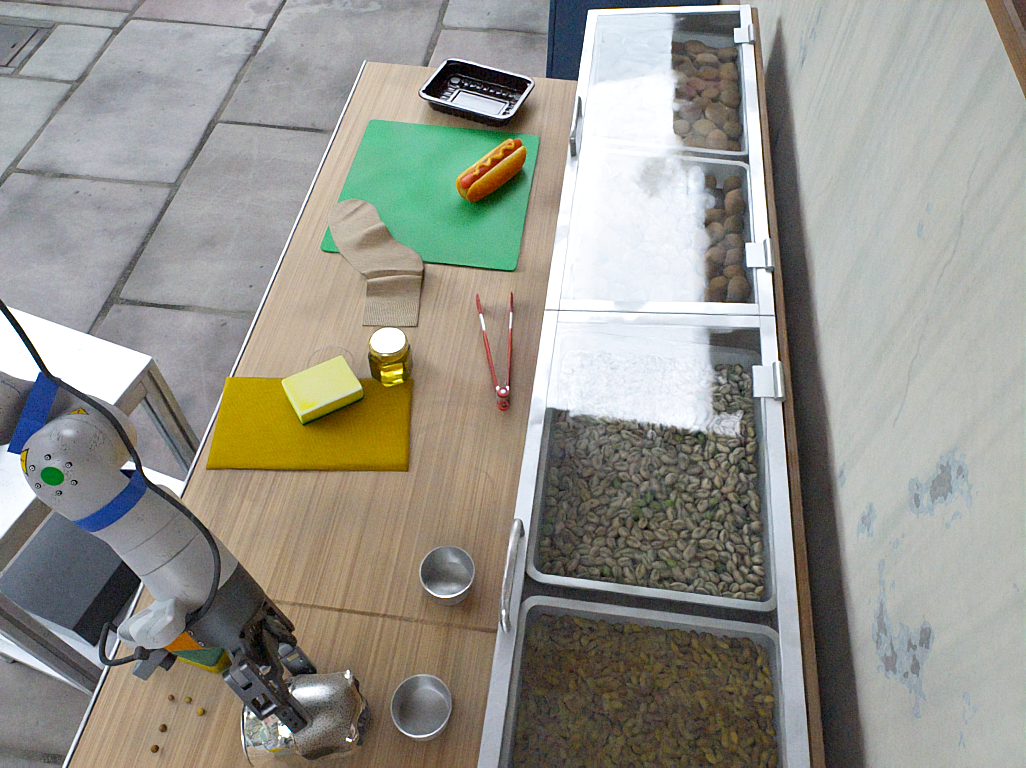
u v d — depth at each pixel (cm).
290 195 254.6
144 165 261.6
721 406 94.8
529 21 317.4
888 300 76.3
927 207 70.1
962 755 54.3
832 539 83.9
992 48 61.7
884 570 70.2
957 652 56.4
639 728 73.1
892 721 65.3
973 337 59.4
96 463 66.9
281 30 310.3
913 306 70.5
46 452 65.5
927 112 72.5
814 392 95.7
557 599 79.9
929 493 63.4
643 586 82.3
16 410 68.8
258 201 252.7
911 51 78.0
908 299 71.8
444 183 137.4
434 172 139.0
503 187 137.1
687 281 107.6
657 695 74.8
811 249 104.0
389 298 121.8
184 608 72.3
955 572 58.0
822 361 94.1
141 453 198.1
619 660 77.7
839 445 85.1
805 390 99.4
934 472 63.0
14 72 291.1
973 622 54.8
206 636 73.7
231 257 238.1
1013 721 49.0
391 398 110.8
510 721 73.1
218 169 261.2
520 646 77.1
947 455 61.2
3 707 162.4
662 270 108.5
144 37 305.1
